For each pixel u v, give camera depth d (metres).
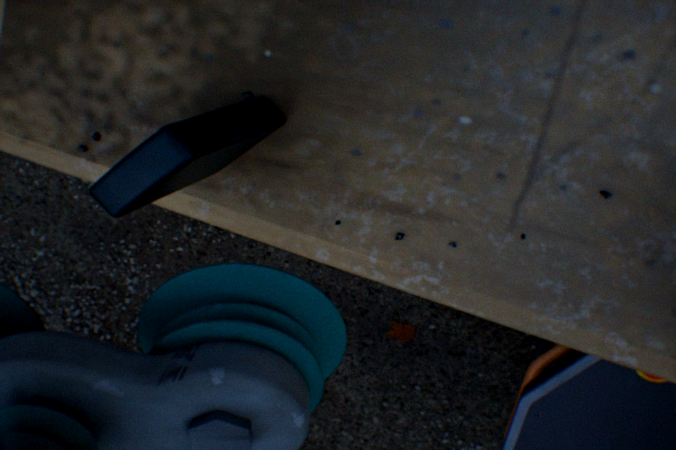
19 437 0.091
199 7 0.235
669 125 0.201
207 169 0.229
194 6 0.235
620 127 0.206
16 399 0.100
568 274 0.229
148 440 0.104
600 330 0.232
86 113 0.266
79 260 1.344
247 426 0.101
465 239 0.236
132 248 1.290
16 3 0.258
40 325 0.123
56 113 0.271
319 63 0.229
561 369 0.818
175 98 0.251
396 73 0.222
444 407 1.199
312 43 0.227
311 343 0.116
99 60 0.256
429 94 0.221
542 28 0.203
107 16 0.248
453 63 0.215
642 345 0.229
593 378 0.803
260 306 0.113
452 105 0.220
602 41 0.199
